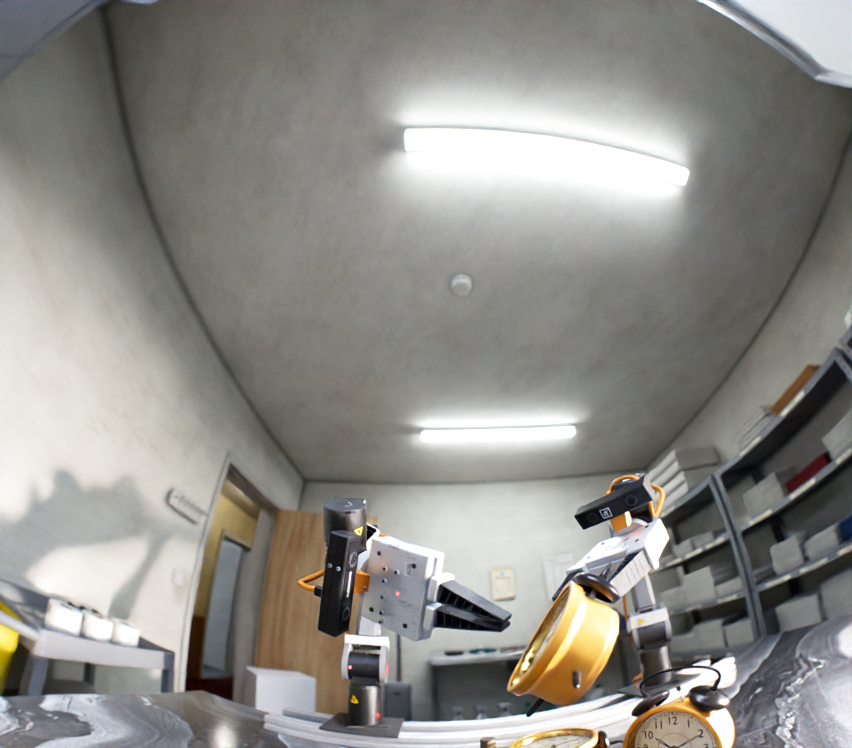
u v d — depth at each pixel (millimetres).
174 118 816
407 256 1462
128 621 784
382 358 1953
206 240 1289
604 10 618
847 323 837
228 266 1414
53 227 563
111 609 717
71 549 623
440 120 1014
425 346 1892
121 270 994
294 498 2959
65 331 716
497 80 893
